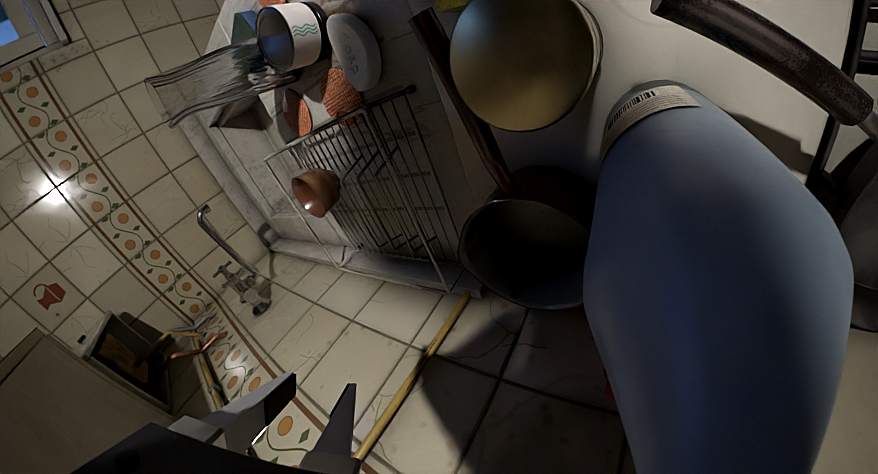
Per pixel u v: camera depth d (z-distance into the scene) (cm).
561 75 10.2
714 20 7.3
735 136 6.5
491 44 10.6
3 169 23.5
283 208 87.6
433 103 28.2
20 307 29.0
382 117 32.9
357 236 59.5
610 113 17.9
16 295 28.2
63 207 37.8
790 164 12.8
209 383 41.1
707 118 7.9
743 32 7.0
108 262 49.3
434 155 33.4
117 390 27.2
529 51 10.1
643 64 15.3
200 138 66.7
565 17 8.5
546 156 24.8
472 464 23.0
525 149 25.4
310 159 47.9
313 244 75.7
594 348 28.3
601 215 9.4
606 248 7.7
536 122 12.3
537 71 10.6
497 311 37.7
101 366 29.6
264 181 82.3
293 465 27.1
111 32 37.6
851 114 6.0
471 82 12.4
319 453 7.3
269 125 75.9
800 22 7.5
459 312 37.9
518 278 32.5
